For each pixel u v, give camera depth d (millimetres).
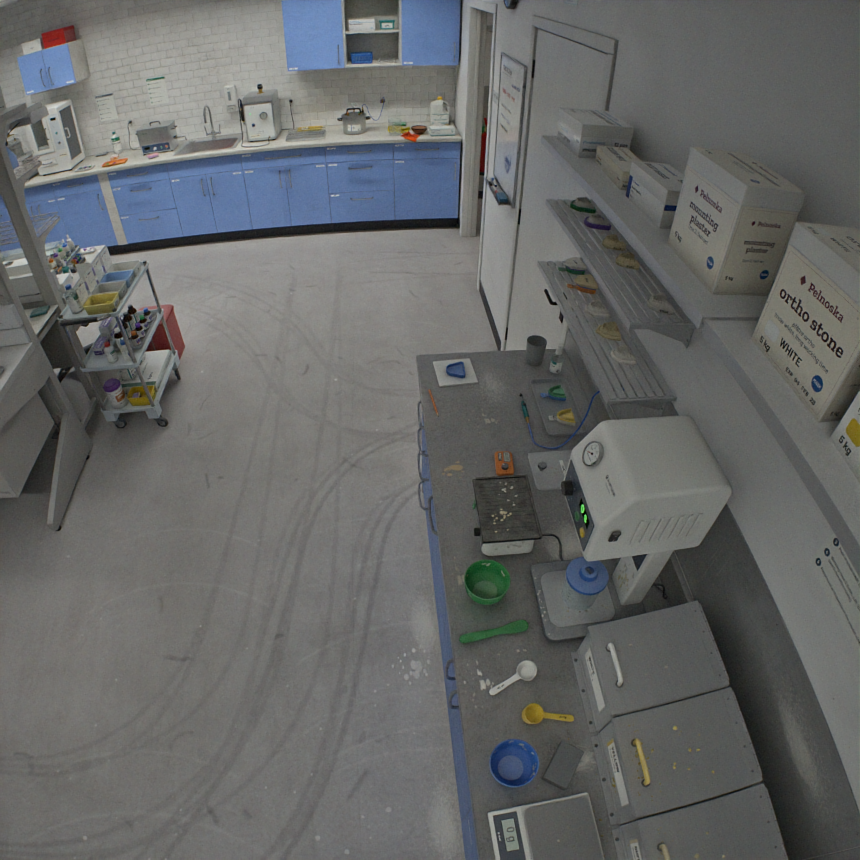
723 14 942
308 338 3838
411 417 3266
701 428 1294
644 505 973
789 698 919
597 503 1035
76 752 1807
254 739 1934
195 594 2395
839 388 621
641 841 878
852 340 587
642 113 1404
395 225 5136
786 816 863
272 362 3642
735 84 969
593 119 1421
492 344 3797
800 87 782
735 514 1154
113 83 4227
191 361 3657
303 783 1820
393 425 3217
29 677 2013
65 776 1727
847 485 585
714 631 1225
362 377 3529
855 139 687
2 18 3515
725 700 1036
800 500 929
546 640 1366
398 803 1779
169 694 2040
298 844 1652
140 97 4375
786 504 972
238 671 2139
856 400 590
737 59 940
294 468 2970
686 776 946
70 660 2100
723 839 836
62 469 2685
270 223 4908
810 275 651
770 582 1019
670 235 1023
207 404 3338
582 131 1385
